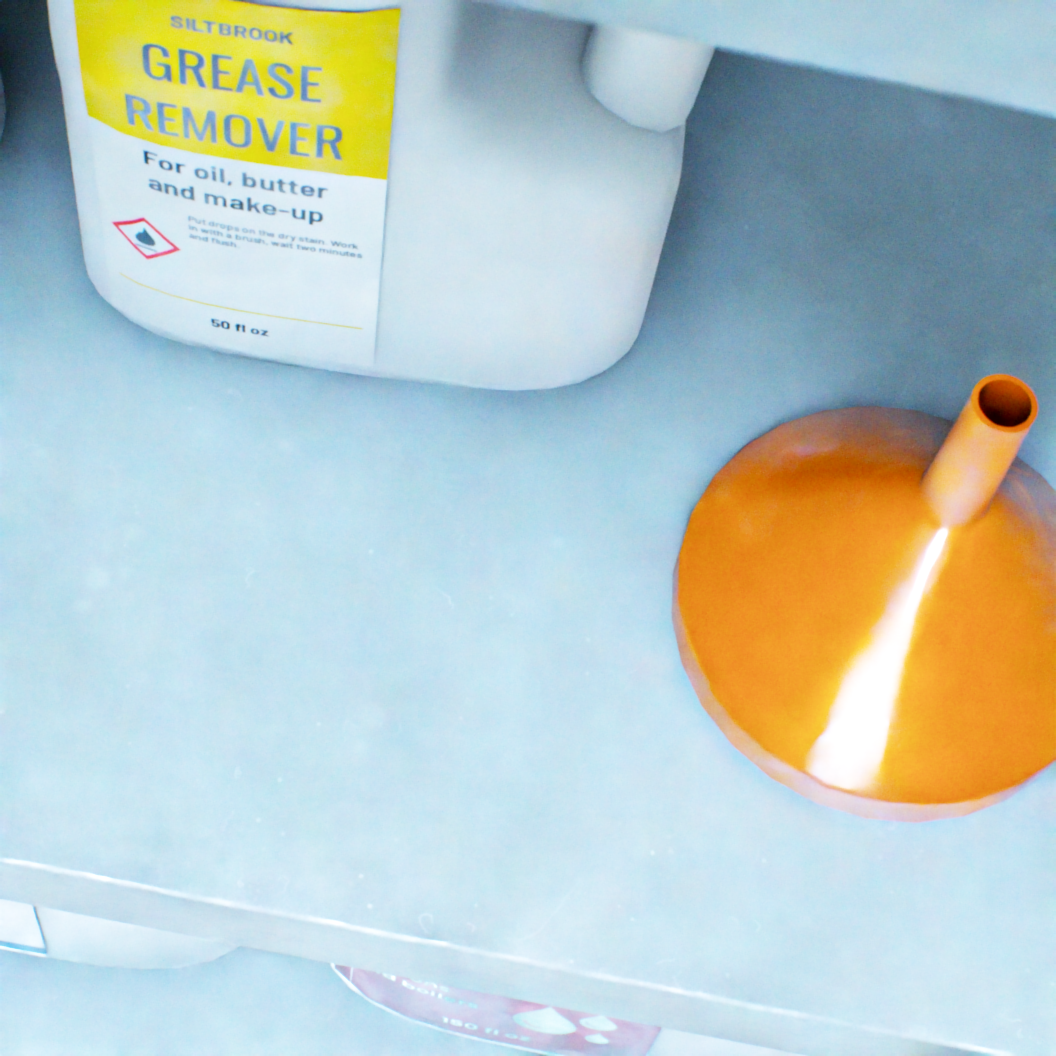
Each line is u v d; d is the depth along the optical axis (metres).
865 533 0.566
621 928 0.570
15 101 0.668
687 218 0.674
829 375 0.654
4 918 0.881
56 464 0.614
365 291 0.589
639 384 0.646
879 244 0.677
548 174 0.555
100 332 0.635
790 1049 0.590
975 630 0.566
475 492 0.624
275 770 0.580
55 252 0.646
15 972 0.931
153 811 0.572
